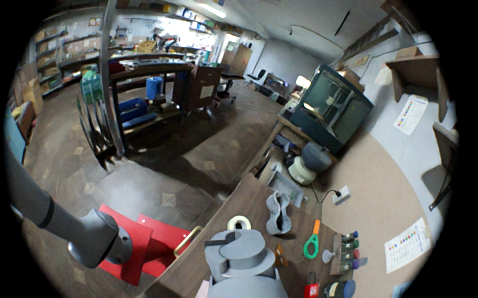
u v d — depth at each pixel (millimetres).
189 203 991
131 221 224
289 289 160
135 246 184
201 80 1539
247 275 65
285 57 4454
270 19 2364
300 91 4140
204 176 1250
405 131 201
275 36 3932
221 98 2319
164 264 546
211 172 1316
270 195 385
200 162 1360
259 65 5227
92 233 85
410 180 124
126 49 2142
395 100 278
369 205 296
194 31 4049
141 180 953
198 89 1613
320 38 1951
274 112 3510
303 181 674
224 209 305
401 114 236
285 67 4686
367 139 515
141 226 228
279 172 674
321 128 745
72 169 604
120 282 282
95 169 773
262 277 58
